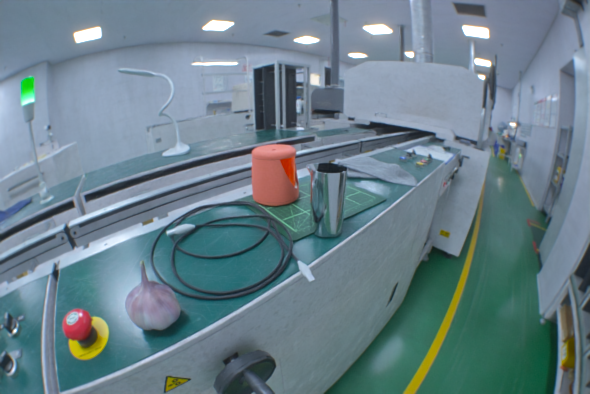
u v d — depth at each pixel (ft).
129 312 0.516
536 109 9.110
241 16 12.603
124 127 15.775
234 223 1.177
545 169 7.060
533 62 8.437
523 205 7.901
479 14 6.814
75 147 6.248
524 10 3.762
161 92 17.062
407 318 3.694
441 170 2.440
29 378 0.195
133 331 0.556
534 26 4.395
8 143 6.614
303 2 10.691
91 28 6.965
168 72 16.722
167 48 15.591
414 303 4.001
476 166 3.876
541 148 8.023
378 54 24.428
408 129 7.972
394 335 3.397
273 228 1.157
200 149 3.050
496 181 11.086
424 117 5.088
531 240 5.297
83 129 12.963
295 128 6.055
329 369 1.868
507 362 2.187
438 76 4.370
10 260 0.706
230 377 0.591
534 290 3.414
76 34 6.554
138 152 17.523
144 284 0.565
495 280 4.121
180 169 3.513
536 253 4.634
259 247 1.014
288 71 5.479
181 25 12.145
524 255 4.695
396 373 2.722
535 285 3.541
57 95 9.944
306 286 0.938
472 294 3.914
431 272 4.761
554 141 5.836
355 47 22.237
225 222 1.213
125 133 16.032
